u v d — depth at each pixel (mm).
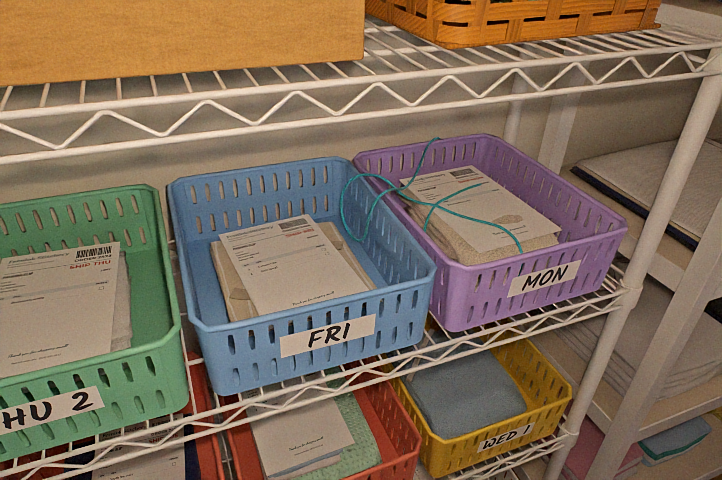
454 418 906
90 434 519
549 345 1143
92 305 595
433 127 922
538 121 1007
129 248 770
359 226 805
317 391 882
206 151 788
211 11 387
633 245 855
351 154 888
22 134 341
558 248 631
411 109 442
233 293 656
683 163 631
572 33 538
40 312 583
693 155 624
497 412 927
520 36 511
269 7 399
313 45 426
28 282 625
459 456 837
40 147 698
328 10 415
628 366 997
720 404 1059
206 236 810
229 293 658
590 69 986
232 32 400
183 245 670
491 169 931
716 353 1005
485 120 957
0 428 467
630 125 1112
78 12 358
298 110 808
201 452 881
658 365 855
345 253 736
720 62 562
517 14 493
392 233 686
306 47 425
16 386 450
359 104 843
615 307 753
